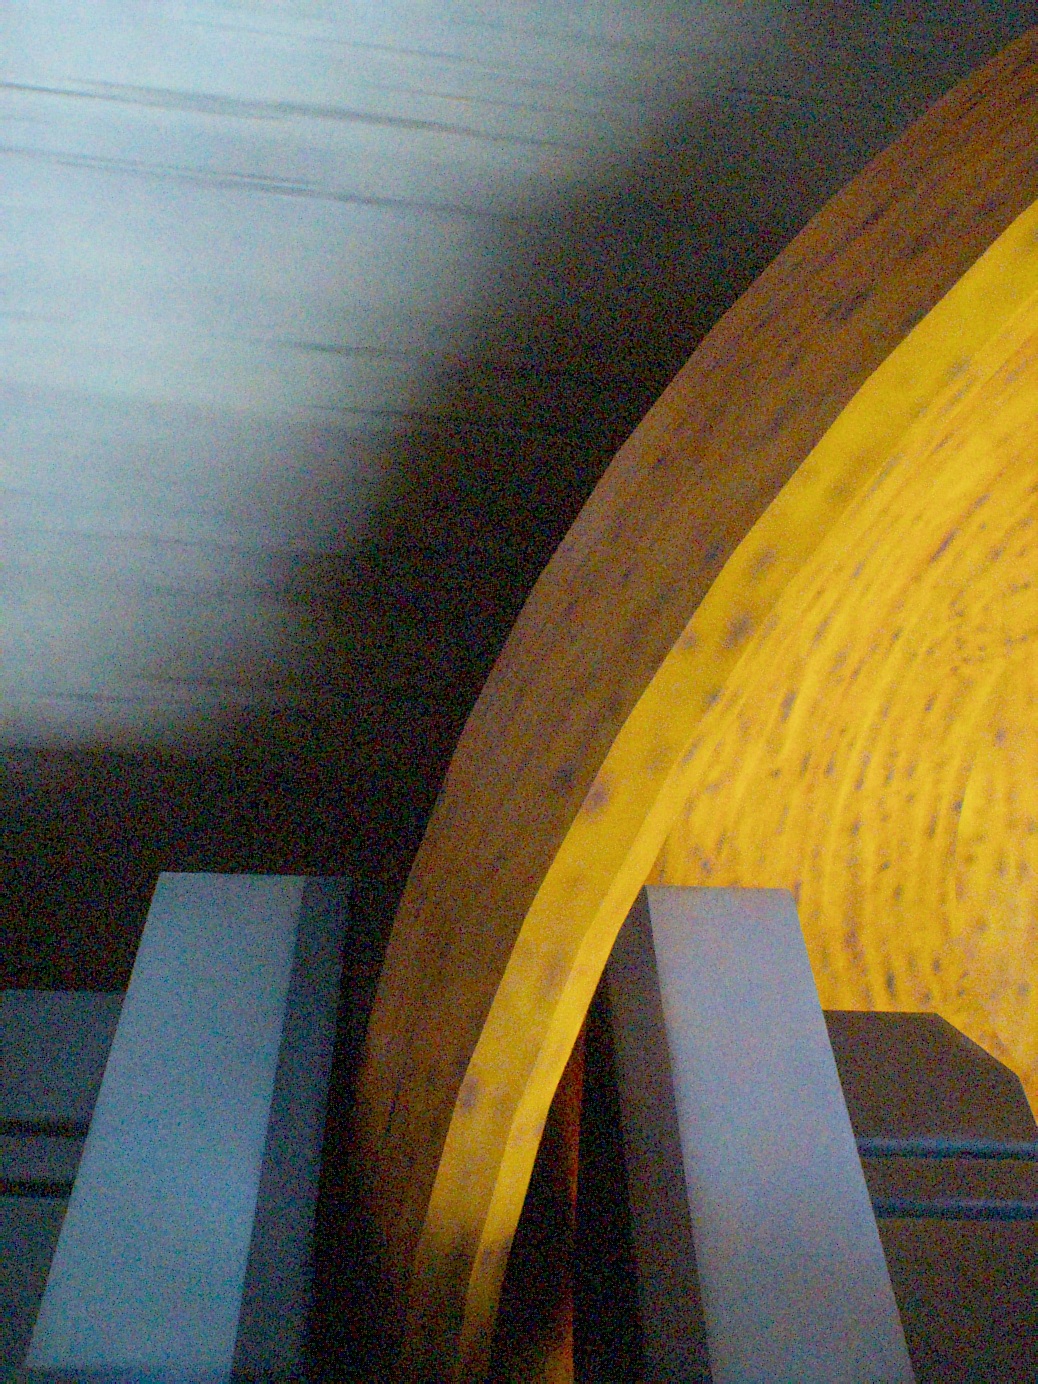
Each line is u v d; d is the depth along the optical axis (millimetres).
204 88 122
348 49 123
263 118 123
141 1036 94
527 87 126
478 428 131
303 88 123
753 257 132
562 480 133
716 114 129
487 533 133
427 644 134
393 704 135
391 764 136
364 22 123
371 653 133
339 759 135
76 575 128
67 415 125
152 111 122
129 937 135
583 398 132
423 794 137
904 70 131
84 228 123
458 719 136
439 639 134
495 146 127
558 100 127
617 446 133
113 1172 86
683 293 131
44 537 127
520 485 133
